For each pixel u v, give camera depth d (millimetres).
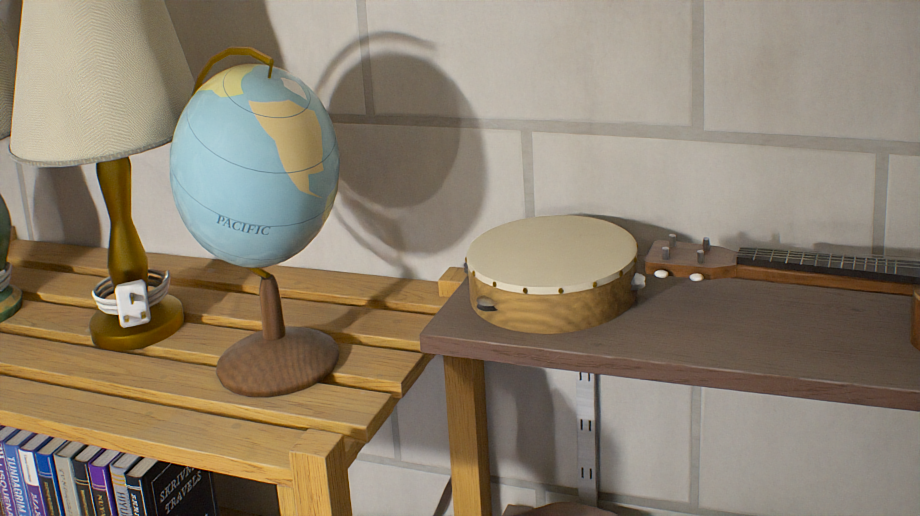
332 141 1243
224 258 1242
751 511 1458
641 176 1375
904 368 1082
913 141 1232
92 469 1471
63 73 1260
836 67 1241
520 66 1391
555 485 1565
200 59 1570
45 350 1429
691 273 1208
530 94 1397
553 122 1399
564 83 1376
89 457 1496
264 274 1308
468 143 1451
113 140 1273
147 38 1299
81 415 1268
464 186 1473
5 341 1463
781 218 1322
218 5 1531
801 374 1092
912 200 1252
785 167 1301
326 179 1228
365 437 1208
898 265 1145
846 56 1233
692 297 1268
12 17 1683
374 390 1302
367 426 1206
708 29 1286
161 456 1205
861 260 1152
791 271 1178
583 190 1410
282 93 1203
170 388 1312
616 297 1231
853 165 1269
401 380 1288
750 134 1306
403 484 1666
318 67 1501
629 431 1491
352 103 1498
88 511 1504
